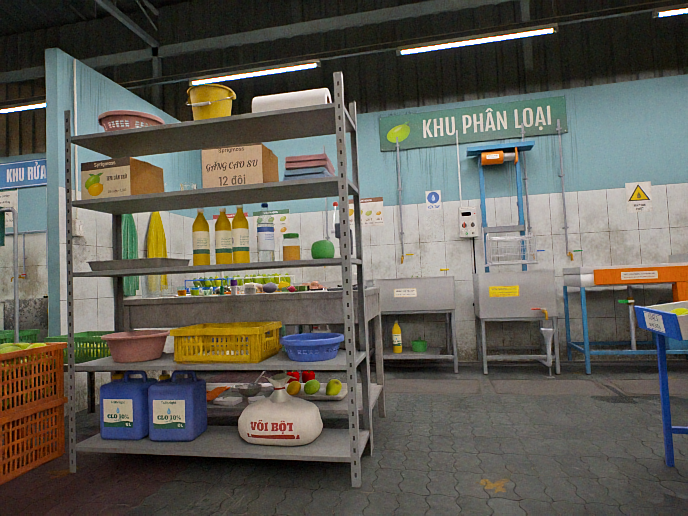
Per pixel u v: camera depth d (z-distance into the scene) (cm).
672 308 198.1
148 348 222.4
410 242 464.0
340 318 232.2
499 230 432.2
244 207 504.0
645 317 191.5
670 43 425.2
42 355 244.8
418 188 464.5
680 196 414.3
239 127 215.7
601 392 312.9
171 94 533.9
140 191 226.6
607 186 427.5
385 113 474.7
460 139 455.5
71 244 220.8
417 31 477.9
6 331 329.9
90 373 322.0
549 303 375.8
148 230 409.5
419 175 464.8
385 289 408.7
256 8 517.6
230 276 504.2
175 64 536.5
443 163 460.2
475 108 453.6
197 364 207.3
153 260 215.6
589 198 430.3
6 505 185.1
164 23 539.5
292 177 202.8
